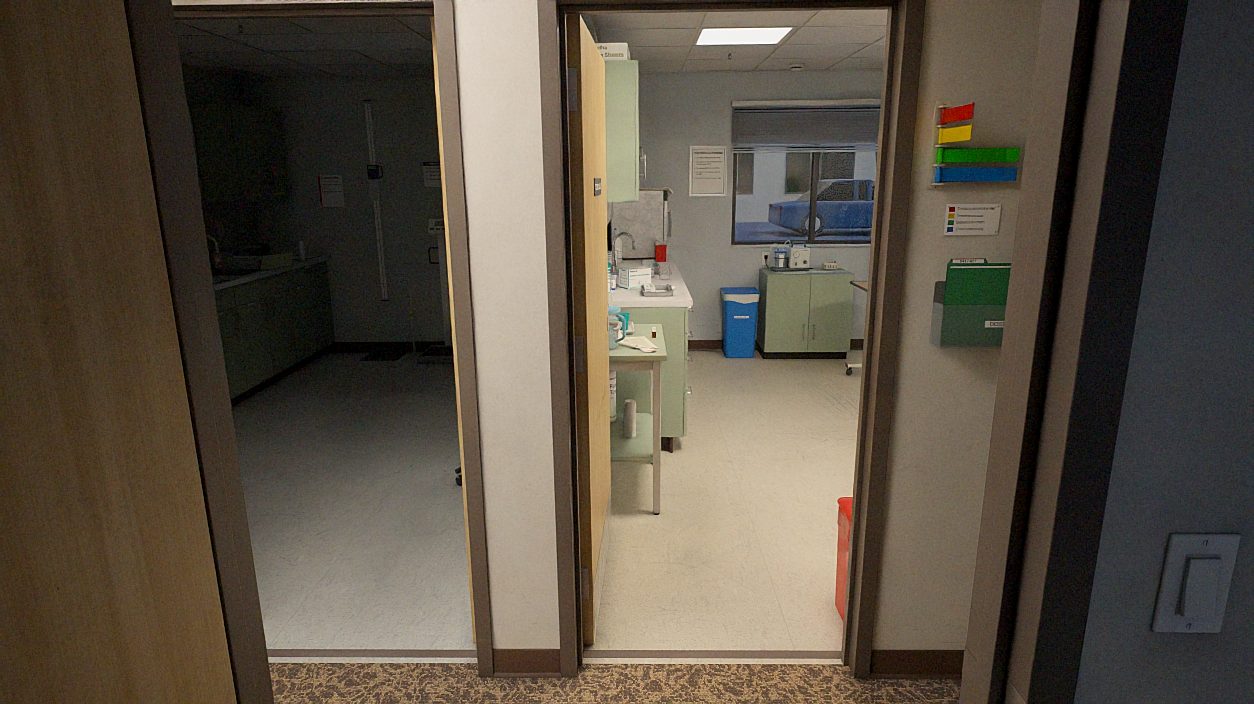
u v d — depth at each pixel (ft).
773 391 17.989
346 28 13.957
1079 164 2.242
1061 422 2.344
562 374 6.967
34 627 1.681
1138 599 2.498
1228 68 2.084
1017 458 2.516
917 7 6.133
